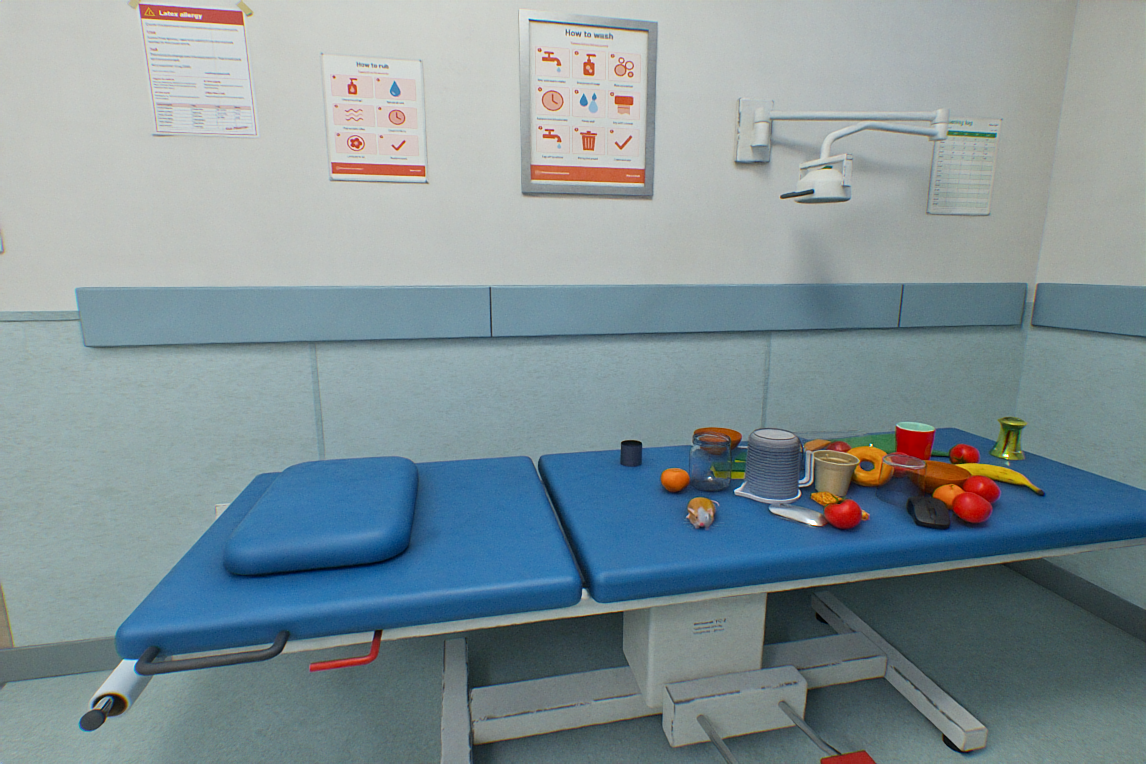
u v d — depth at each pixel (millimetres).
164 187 1313
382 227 1425
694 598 1001
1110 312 1636
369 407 1500
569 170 1488
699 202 1582
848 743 1262
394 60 1358
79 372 1346
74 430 1367
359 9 1327
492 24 1391
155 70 1266
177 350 1381
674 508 1161
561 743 1259
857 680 1407
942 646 1583
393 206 1421
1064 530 1103
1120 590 1659
